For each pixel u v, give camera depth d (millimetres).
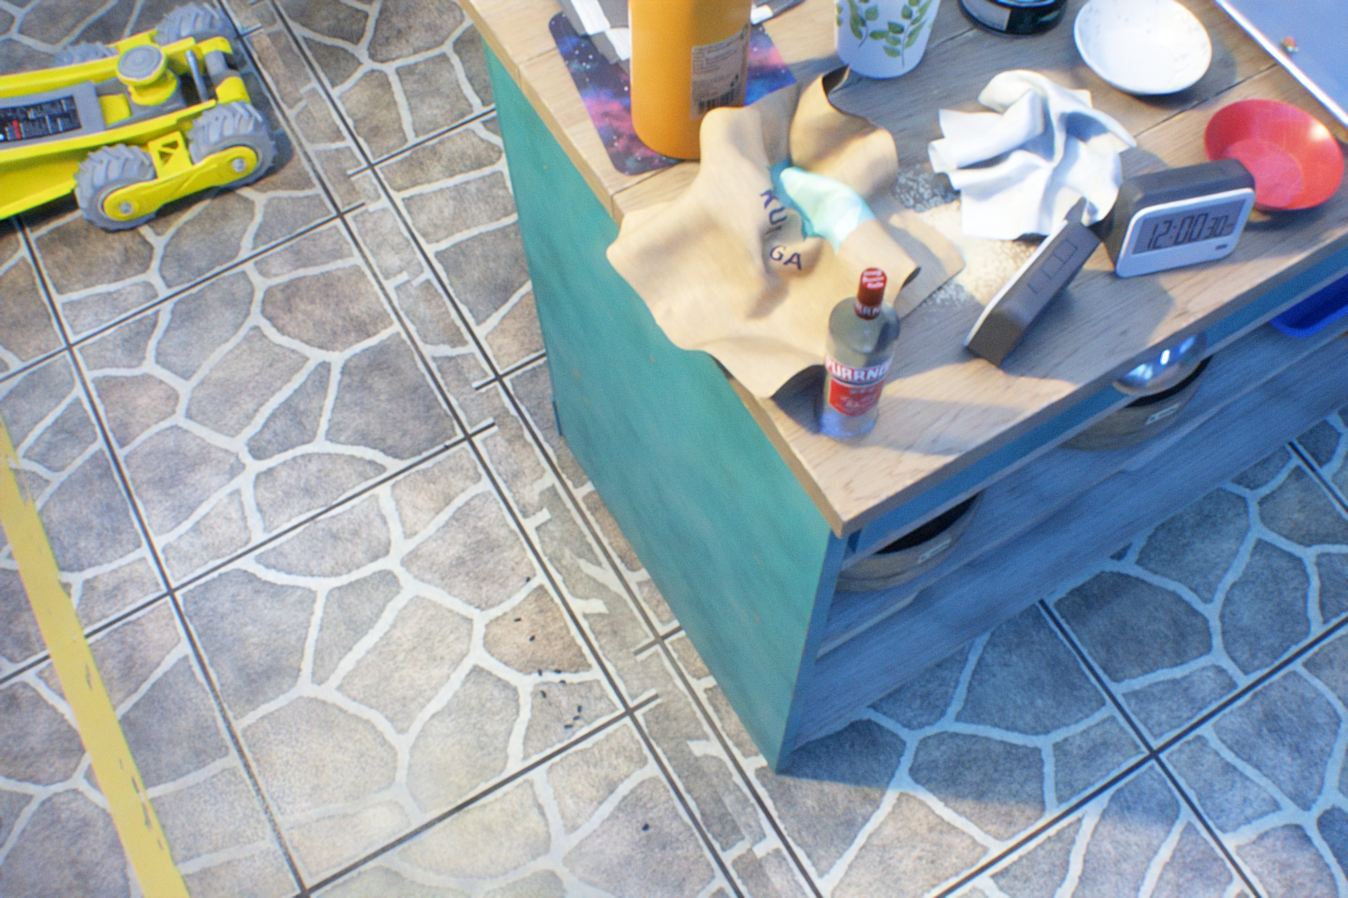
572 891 1499
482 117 2019
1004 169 850
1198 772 1547
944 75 933
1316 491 1711
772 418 809
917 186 888
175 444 1770
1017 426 811
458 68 2067
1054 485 1299
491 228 1922
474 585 1671
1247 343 1370
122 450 1767
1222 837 1511
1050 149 878
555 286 1314
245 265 1902
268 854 1520
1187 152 900
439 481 1738
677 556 1430
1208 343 1020
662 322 845
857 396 744
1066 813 1529
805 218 836
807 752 1569
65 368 1828
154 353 1836
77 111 1878
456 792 1553
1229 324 1009
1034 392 815
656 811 1540
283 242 1919
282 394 1802
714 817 1535
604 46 940
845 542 920
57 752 1577
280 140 2008
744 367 784
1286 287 1014
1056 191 857
